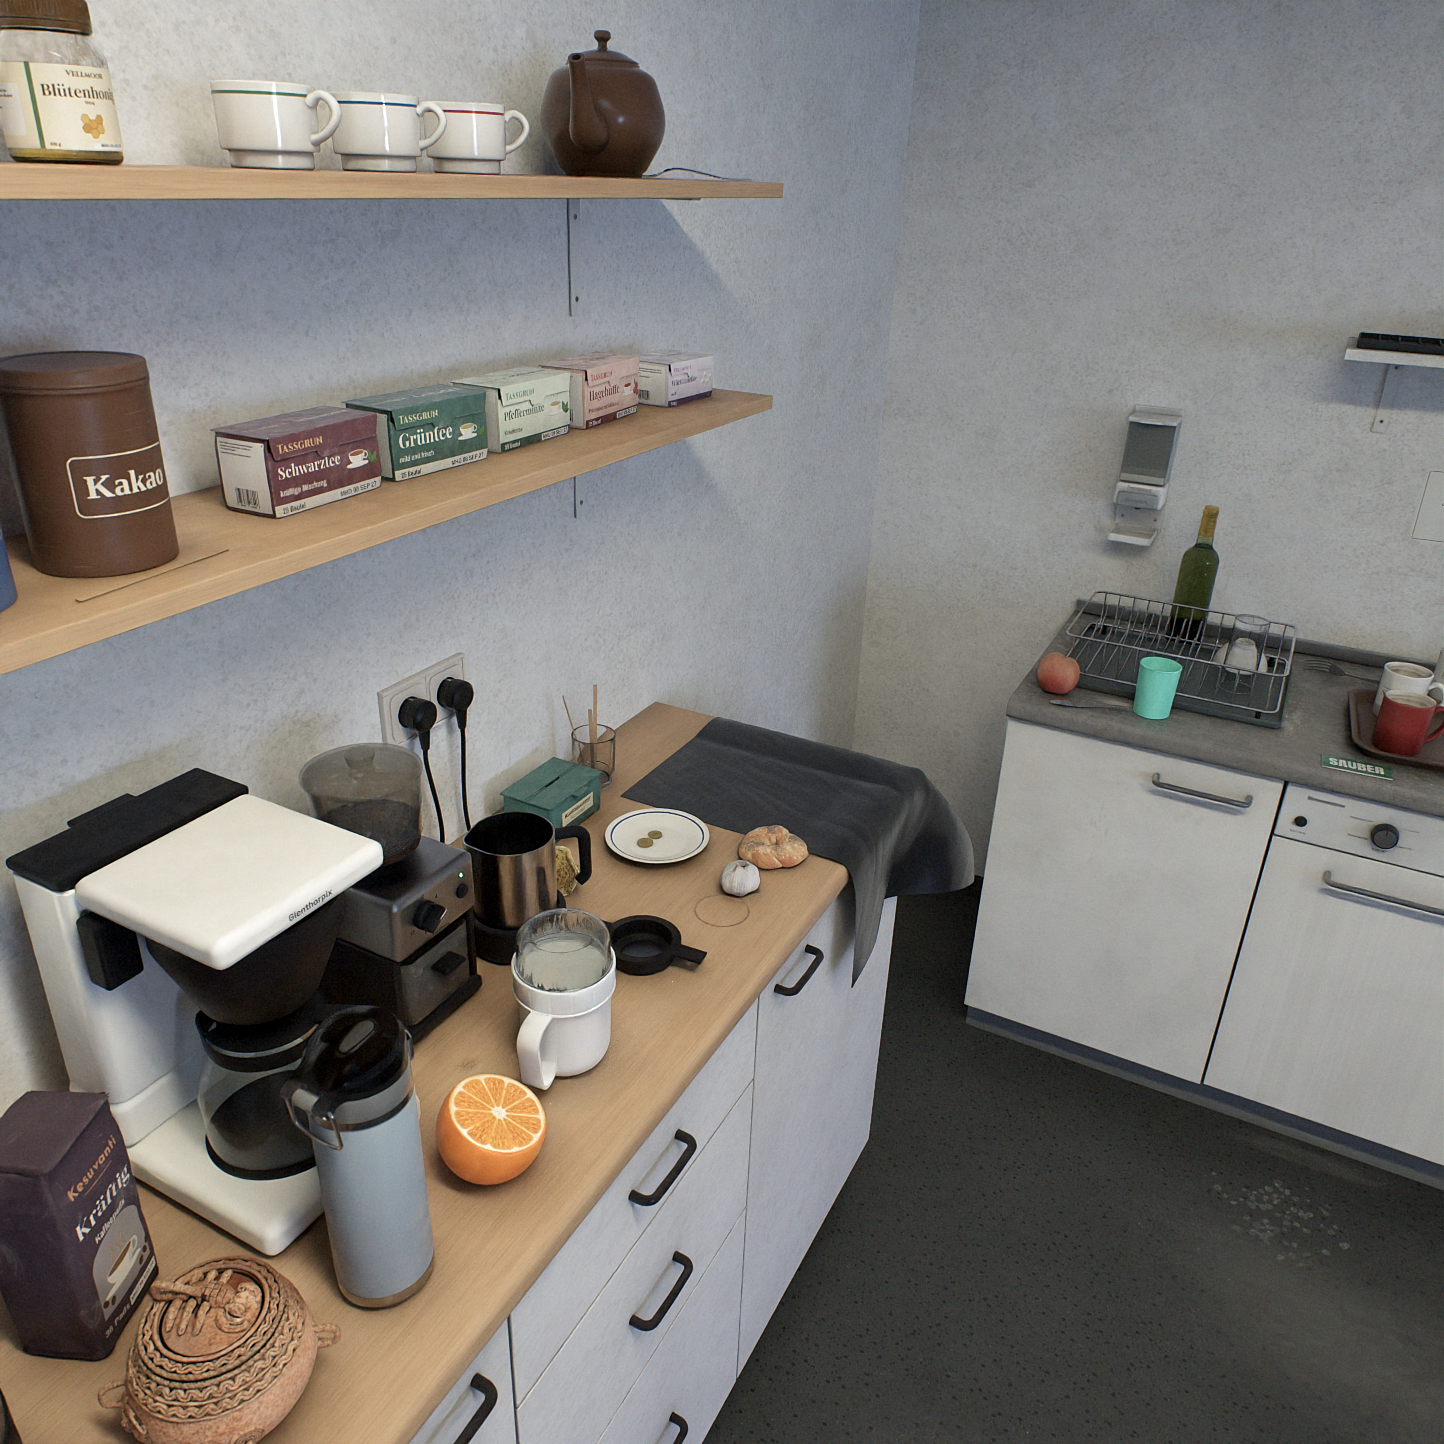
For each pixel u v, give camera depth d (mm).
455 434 1187
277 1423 810
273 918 874
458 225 1315
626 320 1664
